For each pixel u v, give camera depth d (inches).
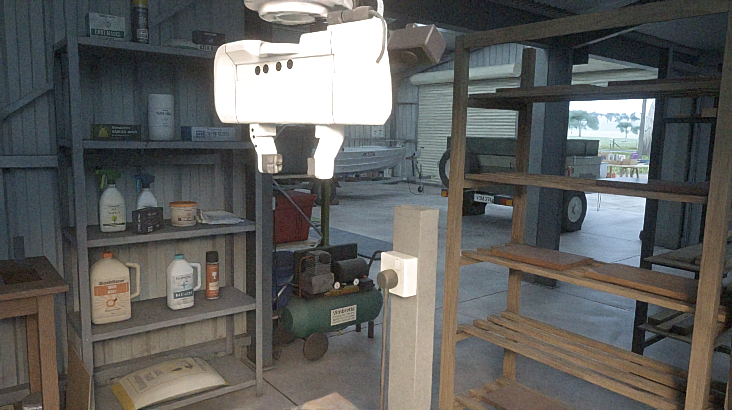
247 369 114.42
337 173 420.82
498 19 166.85
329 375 121.22
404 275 40.27
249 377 110.74
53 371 80.78
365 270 139.94
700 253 120.20
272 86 18.51
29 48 94.42
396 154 455.70
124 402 98.54
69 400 96.00
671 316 124.57
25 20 93.57
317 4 17.56
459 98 75.33
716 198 50.97
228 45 19.41
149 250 111.66
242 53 19.03
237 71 19.94
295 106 17.79
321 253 131.28
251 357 126.69
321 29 19.18
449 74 521.83
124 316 96.37
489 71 483.94
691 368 53.70
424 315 41.91
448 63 543.55
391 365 44.27
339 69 16.33
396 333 43.49
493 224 333.68
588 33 178.70
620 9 57.00
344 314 134.51
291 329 128.82
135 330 93.78
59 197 101.03
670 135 270.54
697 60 260.61
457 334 81.34
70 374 95.94
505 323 84.73
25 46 94.02
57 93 94.75
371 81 15.98
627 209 420.57
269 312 122.44
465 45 73.96
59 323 102.74
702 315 52.59
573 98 73.17
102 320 94.28
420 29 20.79
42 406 81.67
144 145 90.96
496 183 82.78
